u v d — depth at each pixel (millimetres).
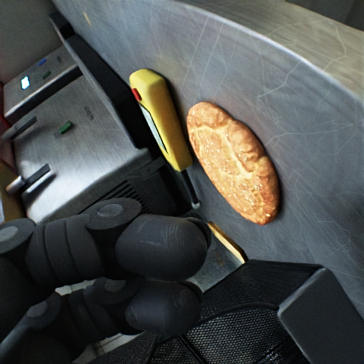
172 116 197
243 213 182
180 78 152
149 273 63
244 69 89
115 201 78
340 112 59
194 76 132
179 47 124
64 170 420
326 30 68
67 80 591
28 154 463
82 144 443
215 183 197
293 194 114
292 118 82
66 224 66
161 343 187
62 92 549
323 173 83
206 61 110
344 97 55
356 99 52
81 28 383
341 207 83
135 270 65
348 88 53
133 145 398
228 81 105
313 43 64
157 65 173
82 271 63
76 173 412
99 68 356
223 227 335
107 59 343
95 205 77
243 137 114
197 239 62
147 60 185
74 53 419
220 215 304
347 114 57
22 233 61
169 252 59
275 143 103
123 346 254
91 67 363
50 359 55
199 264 62
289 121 85
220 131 127
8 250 53
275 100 85
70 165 423
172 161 242
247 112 108
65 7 400
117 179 419
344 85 54
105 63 366
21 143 488
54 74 573
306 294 112
